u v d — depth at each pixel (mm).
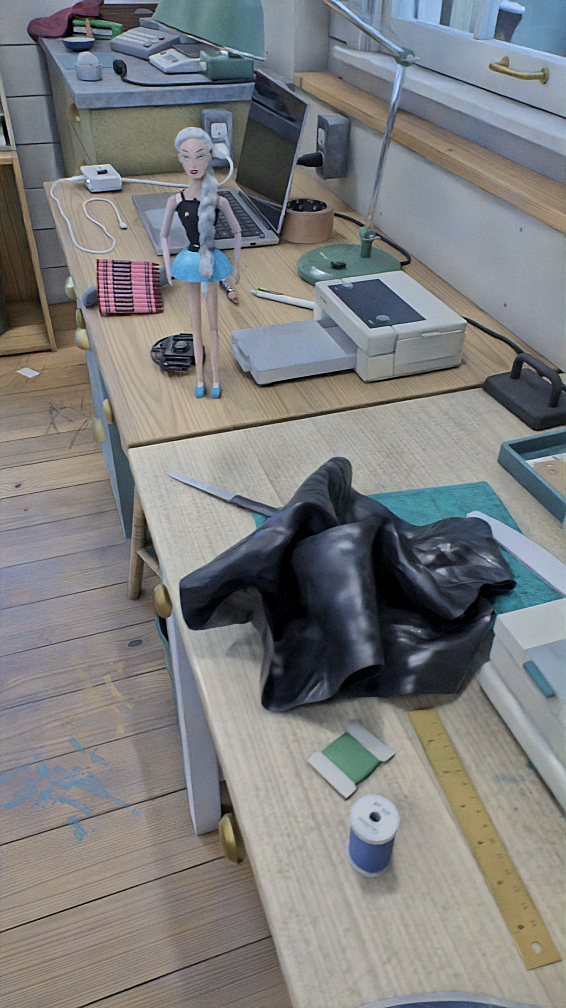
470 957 436
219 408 903
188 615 589
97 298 1118
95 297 1116
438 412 900
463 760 533
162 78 1689
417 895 462
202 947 1123
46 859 1222
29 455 2108
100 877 1200
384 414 896
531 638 522
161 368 980
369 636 514
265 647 574
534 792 515
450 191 1152
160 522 735
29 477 2027
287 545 607
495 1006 415
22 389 2393
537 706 511
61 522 1881
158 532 723
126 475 1625
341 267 1194
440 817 500
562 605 546
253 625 621
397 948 439
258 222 1395
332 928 446
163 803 1297
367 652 508
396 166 1298
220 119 1632
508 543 702
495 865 475
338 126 1431
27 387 2403
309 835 490
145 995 1075
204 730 1088
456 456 828
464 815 501
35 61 2432
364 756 529
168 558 695
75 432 2202
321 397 926
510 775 525
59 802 1298
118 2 2411
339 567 548
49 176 2636
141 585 1661
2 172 2577
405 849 483
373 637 514
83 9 2087
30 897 1177
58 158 2612
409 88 1299
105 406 1002
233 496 759
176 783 1326
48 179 2640
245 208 1457
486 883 468
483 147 1163
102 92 1566
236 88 1641
